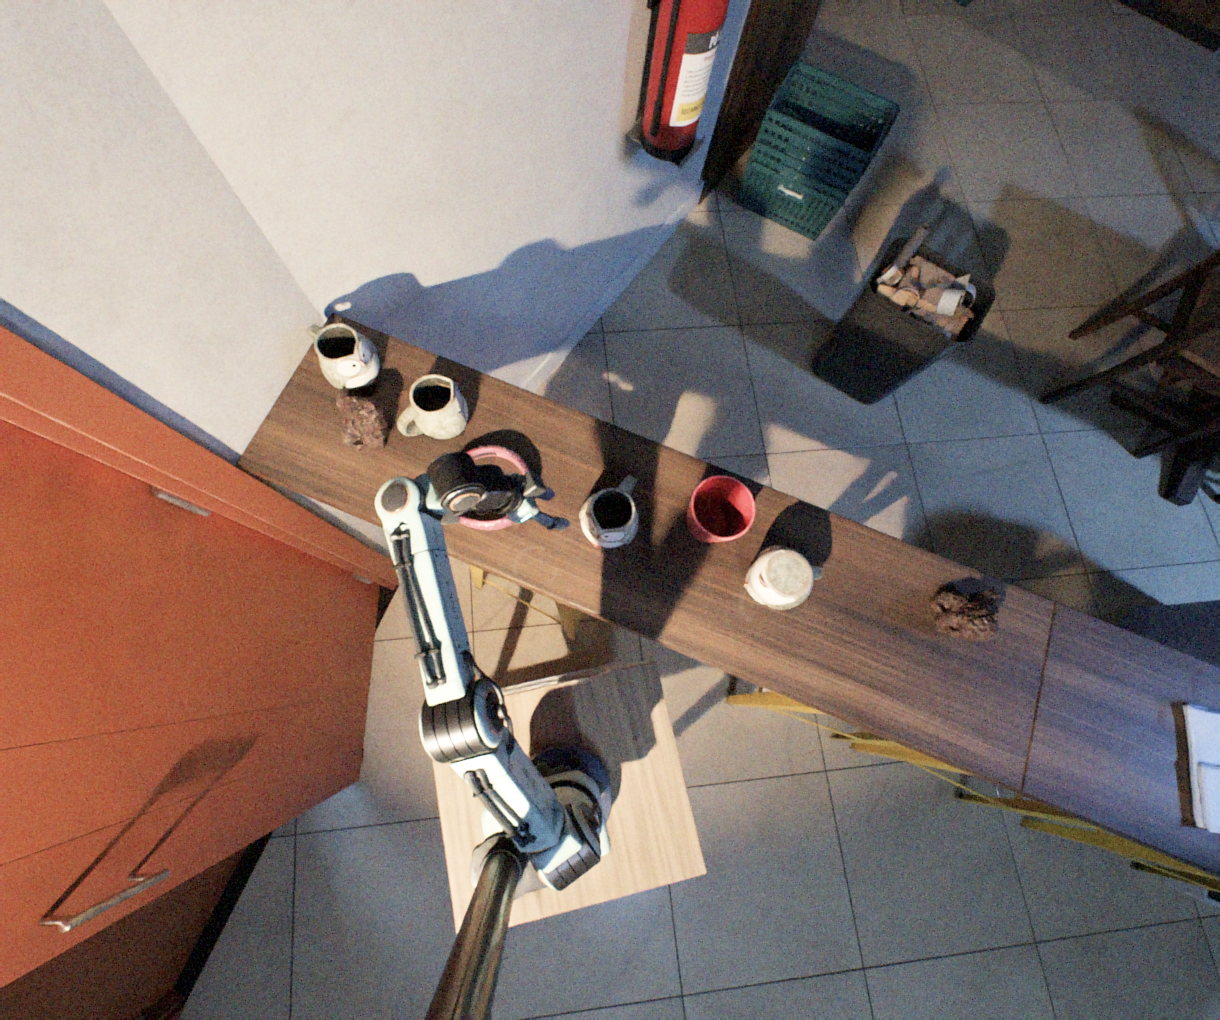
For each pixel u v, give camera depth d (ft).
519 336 5.657
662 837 3.084
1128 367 6.309
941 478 6.971
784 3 5.955
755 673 2.875
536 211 4.472
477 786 1.664
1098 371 7.505
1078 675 2.965
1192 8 8.866
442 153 3.232
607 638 6.241
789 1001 5.442
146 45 1.834
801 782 5.964
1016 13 9.212
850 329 6.233
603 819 2.548
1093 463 7.142
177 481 2.683
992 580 3.075
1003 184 8.254
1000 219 8.081
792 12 6.309
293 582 4.210
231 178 2.323
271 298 2.802
